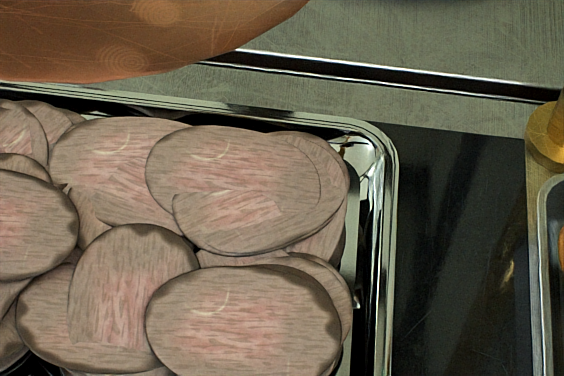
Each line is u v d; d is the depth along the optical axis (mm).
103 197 789
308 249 784
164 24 289
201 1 289
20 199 776
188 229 779
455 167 863
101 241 770
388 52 995
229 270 757
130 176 799
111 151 808
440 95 908
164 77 897
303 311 746
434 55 997
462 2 1034
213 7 293
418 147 871
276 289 753
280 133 829
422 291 803
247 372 719
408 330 786
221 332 733
